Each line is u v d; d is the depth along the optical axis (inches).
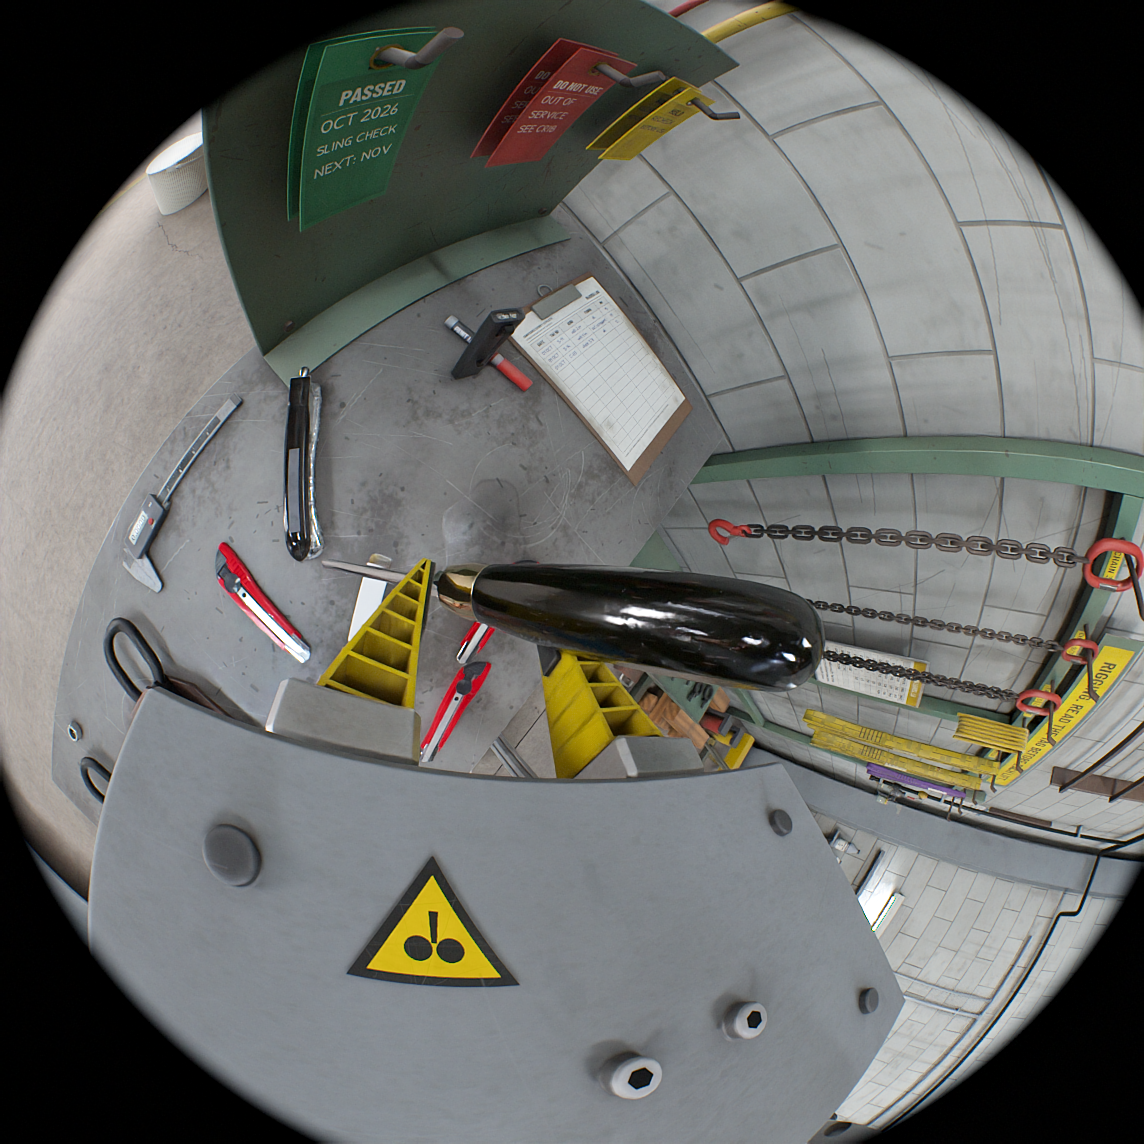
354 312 10.59
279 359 9.18
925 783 39.27
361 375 11.82
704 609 2.93
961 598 21.63
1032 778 20.91
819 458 22.20
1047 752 15.30
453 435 14.86
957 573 20.62
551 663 4.28
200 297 16.10
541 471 17.72
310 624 12.17
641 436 21.05
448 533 15.44
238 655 10.13
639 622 3.11
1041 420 7.35
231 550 9.55
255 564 10.44
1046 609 13.19
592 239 18.98
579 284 16.91
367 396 12.21
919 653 30.60
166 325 13.78
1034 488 10.33
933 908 37.11
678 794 2.05
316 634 12.36
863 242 9.14
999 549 12.28
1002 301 5.01
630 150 7.50
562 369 17.32
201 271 13.86
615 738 3.03
